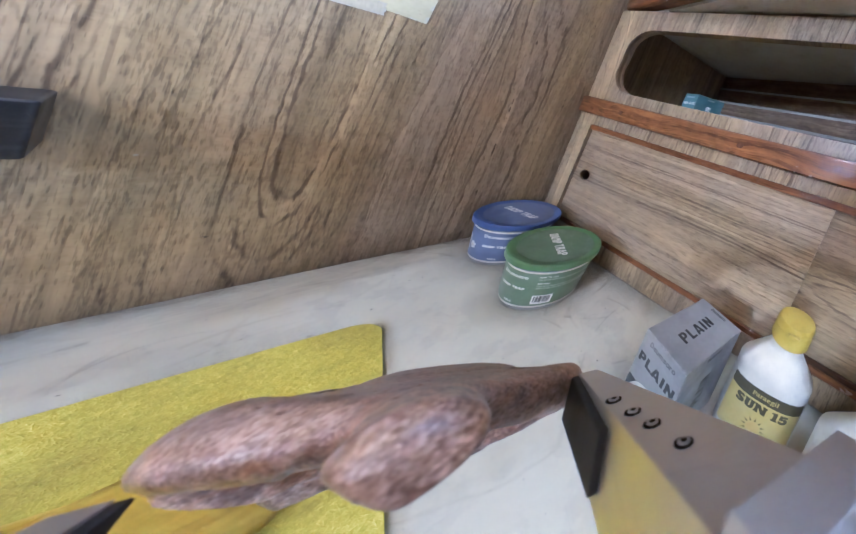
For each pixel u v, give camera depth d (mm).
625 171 435
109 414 161
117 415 161
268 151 245
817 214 306
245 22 214
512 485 174
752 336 312
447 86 329
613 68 474
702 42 573
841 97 630
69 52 172
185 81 204
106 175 194
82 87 178
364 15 259
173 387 178
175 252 227
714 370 236
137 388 174
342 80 263
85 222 195
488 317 288
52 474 138
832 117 638
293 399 53
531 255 311
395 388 60
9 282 183
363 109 281
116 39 181
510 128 407
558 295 324
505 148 412
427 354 238
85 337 195
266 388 189
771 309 312
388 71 285
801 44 349
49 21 165
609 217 436
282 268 278
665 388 204
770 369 223
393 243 344
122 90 188
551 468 186
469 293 313
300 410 50
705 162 371
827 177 294
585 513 170
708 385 238
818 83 676
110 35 179
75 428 153
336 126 271
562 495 175
